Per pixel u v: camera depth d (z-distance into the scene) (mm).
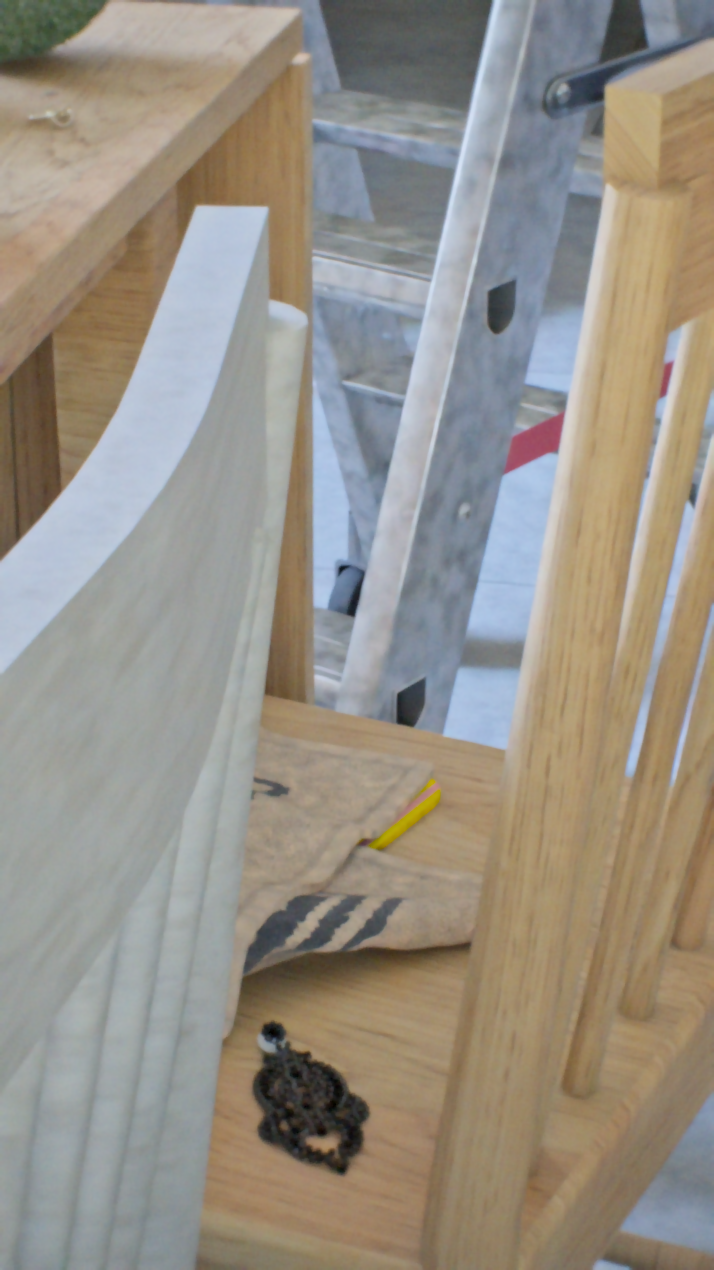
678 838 1171
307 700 1737
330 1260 1068
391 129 2219
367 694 1880
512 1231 1044
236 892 836
